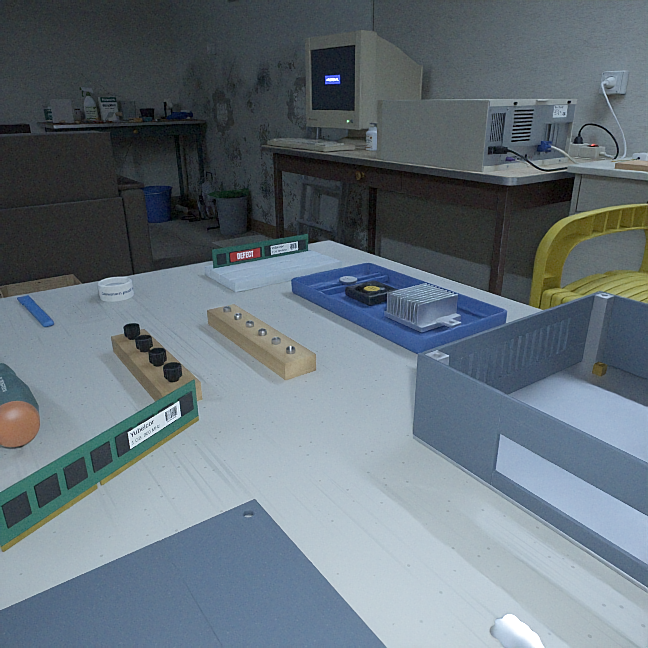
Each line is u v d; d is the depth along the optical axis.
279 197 2.627
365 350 0.464
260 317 0.536
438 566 0.251
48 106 4.149
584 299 0.408
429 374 0.318
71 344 0.481
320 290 0.578
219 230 4.280
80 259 2.500
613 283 0.780
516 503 0.286
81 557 0.258
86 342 0.485
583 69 1.984
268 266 0.658
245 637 0.211
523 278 2.389
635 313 0.402
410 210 2.860
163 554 0.250
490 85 2.310
